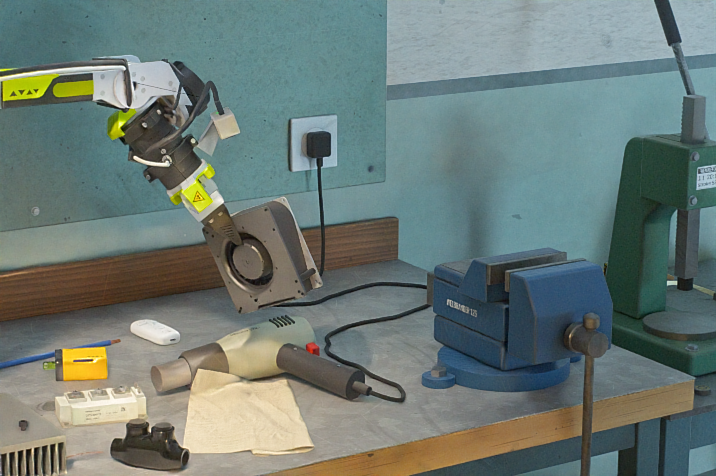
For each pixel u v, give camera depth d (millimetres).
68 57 2584
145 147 2203
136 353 2464
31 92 2068
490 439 2210
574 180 3164
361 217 2938
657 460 2428
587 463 2267
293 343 2351
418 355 2463
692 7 3226
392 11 2886
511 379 2312
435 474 2233
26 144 2577
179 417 2217
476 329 2357
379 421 2207
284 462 2072
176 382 2288
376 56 2864
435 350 2485
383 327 2589
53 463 2037
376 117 2889
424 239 3016
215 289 2778
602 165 3191
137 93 2164
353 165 2884
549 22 3060
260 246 2231
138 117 2192
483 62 3004
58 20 2564
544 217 3145
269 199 2837
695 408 2561
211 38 2700
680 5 3210
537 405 2267
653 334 2760
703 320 2799
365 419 2214
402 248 2995
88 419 2183
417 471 2159
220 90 2727
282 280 2216
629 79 3182
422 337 2543
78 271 2652
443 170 3007
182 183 2207
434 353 2472
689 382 2373
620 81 3172
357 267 2909
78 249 2678
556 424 2263
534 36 3050
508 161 3076
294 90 2796
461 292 2350
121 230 2710
